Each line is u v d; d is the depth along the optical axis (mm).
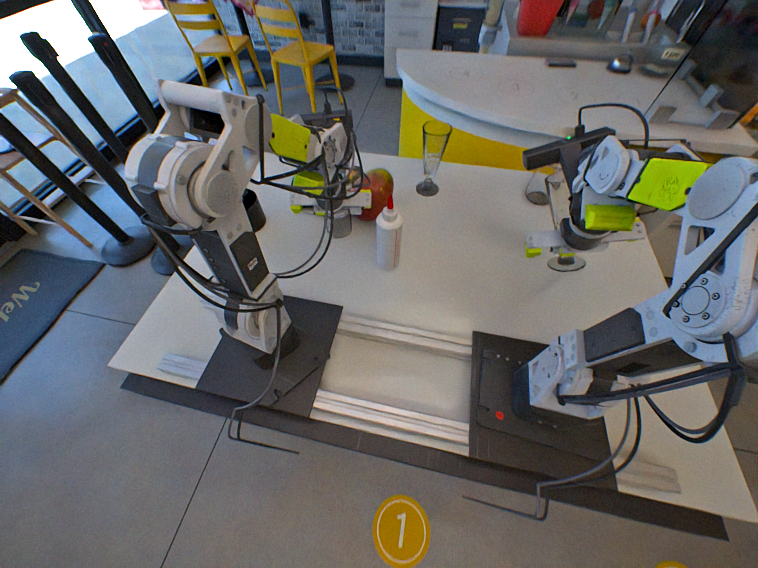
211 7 2044
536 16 1056
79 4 1921
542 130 861
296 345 499
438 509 1013
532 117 866
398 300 610
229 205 270
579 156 420
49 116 997
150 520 1008
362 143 2311
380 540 968
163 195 232
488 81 1008
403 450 459
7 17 1581
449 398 498
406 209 764
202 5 2031
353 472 1080
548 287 620
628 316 257
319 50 2286
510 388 462
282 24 3005
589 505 414
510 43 1120
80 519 1011
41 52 1183
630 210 335
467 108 921
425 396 501
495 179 827
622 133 814
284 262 673
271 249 696
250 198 731
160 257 1639
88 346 1383
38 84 938
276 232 727
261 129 273
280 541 972
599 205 362
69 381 1289
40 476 1086
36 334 1412
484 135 982
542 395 366
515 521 989
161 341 568
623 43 1059
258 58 3313
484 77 1027
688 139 790
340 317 556
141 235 1737
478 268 652
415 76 1041
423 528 984
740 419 1147
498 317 583
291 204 574
